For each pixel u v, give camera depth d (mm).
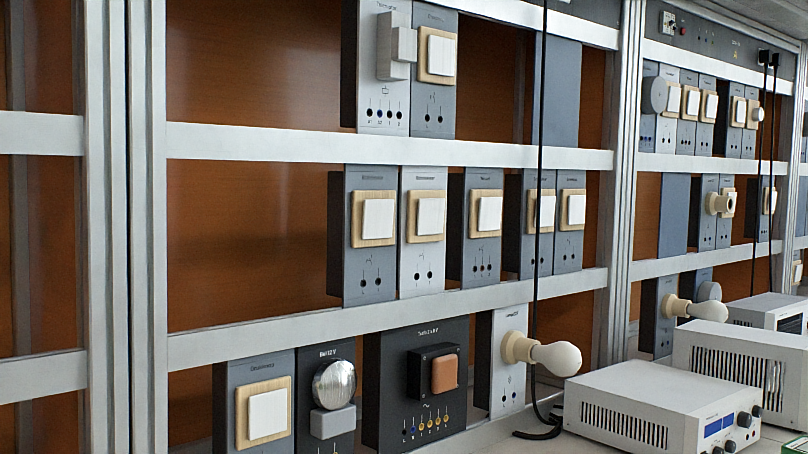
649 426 1220
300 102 1198
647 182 2080
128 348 760
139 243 748
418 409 1099
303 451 947
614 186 1435
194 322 1093
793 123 2143
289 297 1214
